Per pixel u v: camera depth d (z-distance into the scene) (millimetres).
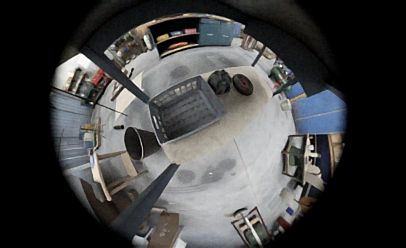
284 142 551
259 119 741
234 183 473
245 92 528
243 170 538
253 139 667
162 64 1048
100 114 743
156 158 609
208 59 1053
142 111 779
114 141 578
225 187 462
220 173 559
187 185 497
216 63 1018
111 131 633
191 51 1167
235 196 358
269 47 126
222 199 363
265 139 645
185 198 391
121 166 431
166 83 892
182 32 709
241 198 314
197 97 562
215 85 461
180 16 322
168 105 545
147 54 1384
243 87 524
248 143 658
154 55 1256
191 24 686
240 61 1111
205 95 543
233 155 628
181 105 544
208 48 1233
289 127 633
